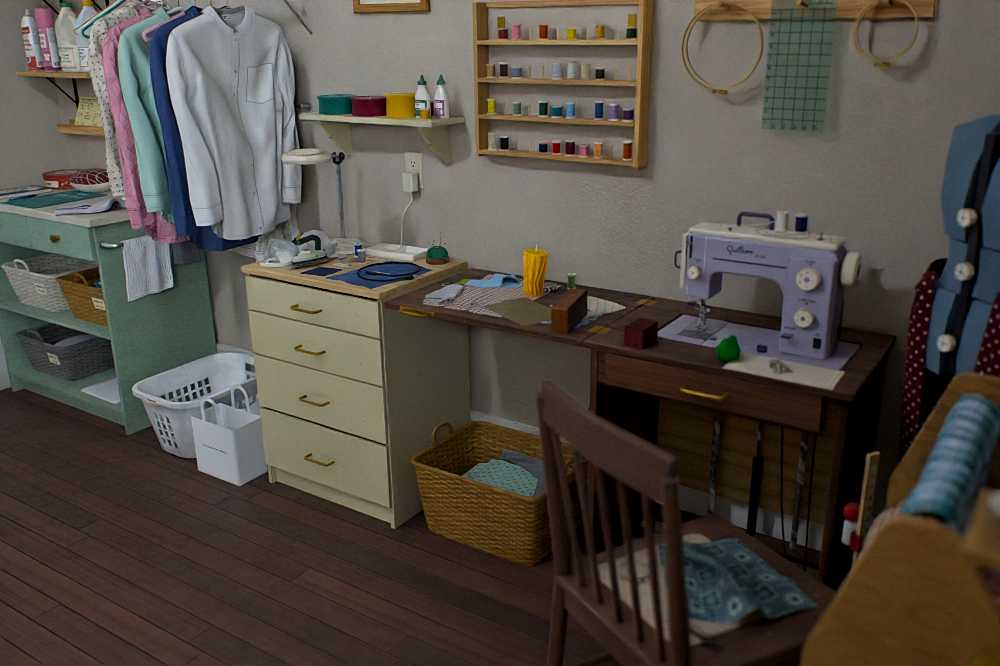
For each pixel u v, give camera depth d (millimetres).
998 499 966
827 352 2040
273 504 2951
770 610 1644
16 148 3817
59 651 2264
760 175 2297
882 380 2200
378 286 2586
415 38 2778
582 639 2283
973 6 1937
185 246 3431
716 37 2262
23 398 3833
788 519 2504
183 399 3476
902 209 2131
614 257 2602
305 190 3233
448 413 2935
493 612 2393
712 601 1672
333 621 2365
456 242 2913
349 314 2623
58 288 3595
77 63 3573
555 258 2717
